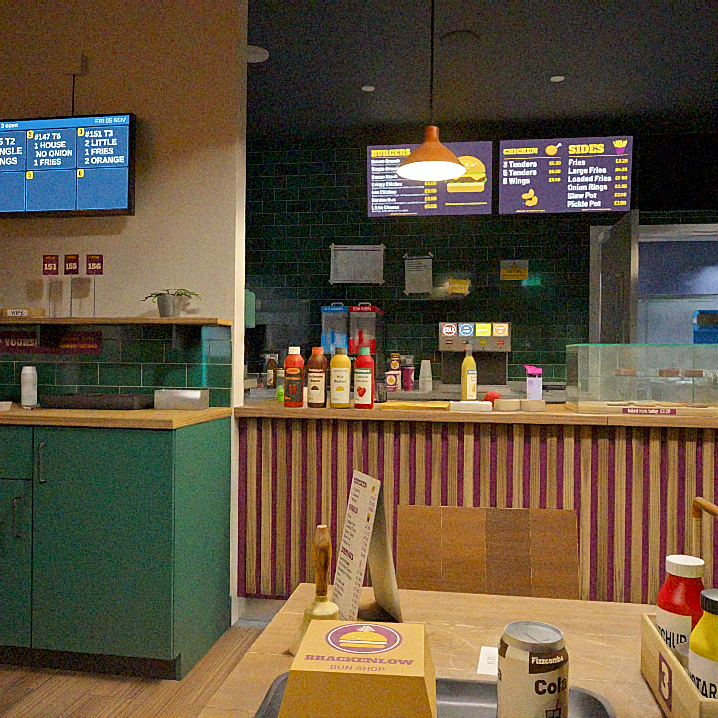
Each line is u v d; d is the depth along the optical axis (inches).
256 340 218.67
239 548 115.44
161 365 113.85
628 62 158.95
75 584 92.67
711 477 102.84
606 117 195.07
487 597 42.67
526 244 205.34
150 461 90.97
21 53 119.33
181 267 114.49
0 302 119.84
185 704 87.13
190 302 114.22
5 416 93.88
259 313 218.53
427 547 59.31
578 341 202.88
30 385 112.23
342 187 214.33
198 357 112.82
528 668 24.40
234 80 113.09
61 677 94.00
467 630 37.41
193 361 112.95
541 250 204.64
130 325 114.74
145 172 115.56
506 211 202.81
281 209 217.46
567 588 57.30
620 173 196.34
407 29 144.37
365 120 199.90
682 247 358.06
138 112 115.79
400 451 110.35
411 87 175.25
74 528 92.71
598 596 105.41
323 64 162.05
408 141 211.07
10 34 119.68
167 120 114.95
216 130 113.57
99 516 92.12
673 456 103.72
